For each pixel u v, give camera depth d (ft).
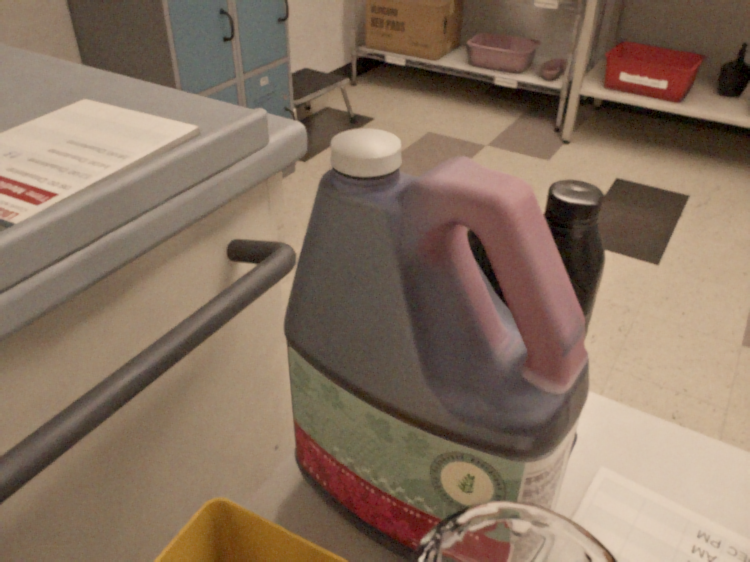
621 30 10.931
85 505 1.966
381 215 1.207
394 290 1.223
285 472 1.810
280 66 8.375
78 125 2.056
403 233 1.177
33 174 1.782
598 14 10.901
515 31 11.844
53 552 1.911
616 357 6.330
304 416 1.548
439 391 1.235
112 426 1.961
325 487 1.621
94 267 1.593
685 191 9.123
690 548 1.610
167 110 2.236
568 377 1.175
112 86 2.416
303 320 1.390
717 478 1.816
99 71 2.548
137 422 2.053
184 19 6.811
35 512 1.804
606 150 10.183
